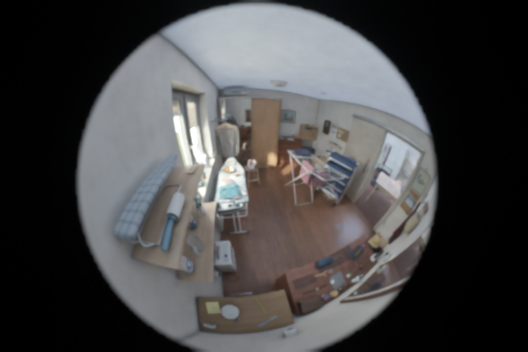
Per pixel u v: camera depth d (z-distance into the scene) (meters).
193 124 1.309
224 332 0.254
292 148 3.544
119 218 0.164
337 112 2.430
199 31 0.189
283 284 0.797
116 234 0.125
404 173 2.445
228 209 1.103
